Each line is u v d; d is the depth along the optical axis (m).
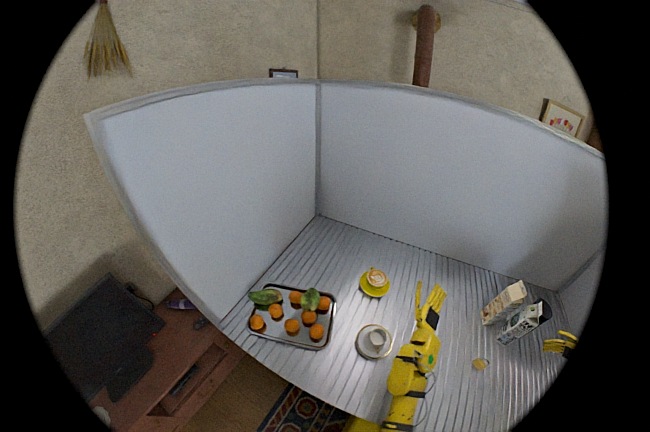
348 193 1.057
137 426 0.335
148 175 0.331
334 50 1.427
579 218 0.391
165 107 0.316
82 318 0.341
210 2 0.578
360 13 1.127
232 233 0.628
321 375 0.517
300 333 0.648
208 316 0.577
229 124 0.488
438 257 0.921
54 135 0.294
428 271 0.854
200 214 0.491
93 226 0.504
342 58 1.440
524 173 0.514
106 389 0.390
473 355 0.482
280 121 0.678
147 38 0.452
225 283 0.653
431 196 0.814
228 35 0.762
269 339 0.635
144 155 0.311
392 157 0.825
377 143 0.827
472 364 0.455
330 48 1.431
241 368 1.028
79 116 0.358
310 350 0.593
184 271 0.478
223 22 0.697
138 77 0.503
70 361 0.261
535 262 0.611
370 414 0.395
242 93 0.486
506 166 0.554
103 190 0.523
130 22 0.359
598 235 0.327
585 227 0.375
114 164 0.257
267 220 0.795
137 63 0.472
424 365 0.360
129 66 0.450
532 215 0.553
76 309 0.324
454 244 0.860
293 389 0.931
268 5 0.856
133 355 0.529
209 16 0.619
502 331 0.479
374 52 1.284
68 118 0.323
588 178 0.316
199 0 0.531
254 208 0.699
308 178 1.018
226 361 0.885
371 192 0.979
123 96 0.483
